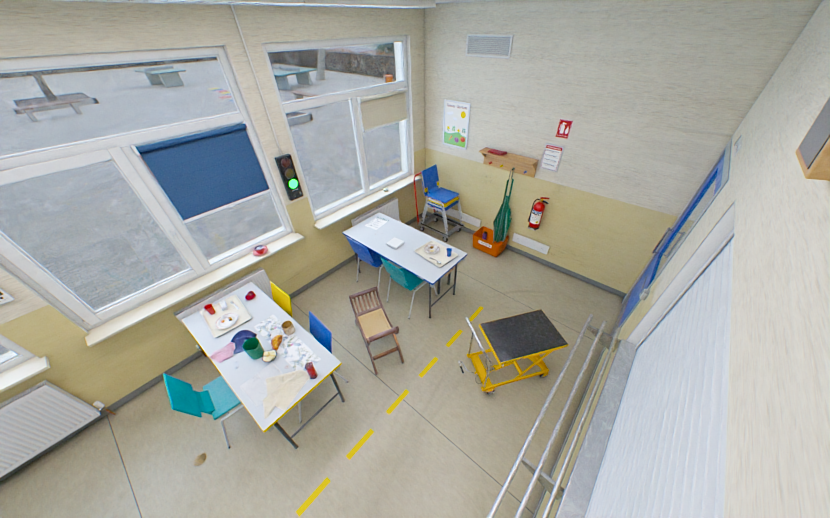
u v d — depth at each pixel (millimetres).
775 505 482
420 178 4896
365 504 2303
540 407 2865
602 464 1703
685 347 1448
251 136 2858
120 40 1960
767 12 2139
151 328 2834
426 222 5225
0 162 1834
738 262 1103
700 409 1035
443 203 4652
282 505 2303
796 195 946
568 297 3987
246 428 2740
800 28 2086
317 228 3860
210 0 1383
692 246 1893
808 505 434
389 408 2869
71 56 1873
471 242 4985
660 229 3284
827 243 689
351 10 3032
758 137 1738
